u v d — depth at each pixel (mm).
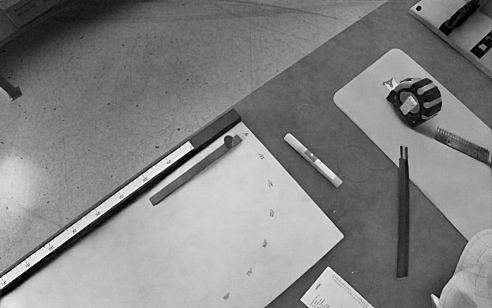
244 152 566
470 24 680
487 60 636
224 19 1841
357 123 591
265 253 495
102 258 497
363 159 564
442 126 584
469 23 682
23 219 1384
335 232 504
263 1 1897
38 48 1815
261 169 552
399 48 668
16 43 1845
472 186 532
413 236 504
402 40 678
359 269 488
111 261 495
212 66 1700
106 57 1756
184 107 1601
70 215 1390
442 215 516
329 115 603
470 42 657
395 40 678
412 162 556
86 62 1748
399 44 673
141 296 472
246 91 1629
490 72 625
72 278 484
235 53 1732
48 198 1425
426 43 674
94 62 1745
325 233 504
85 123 1583
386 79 631
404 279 477
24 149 1534
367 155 567
